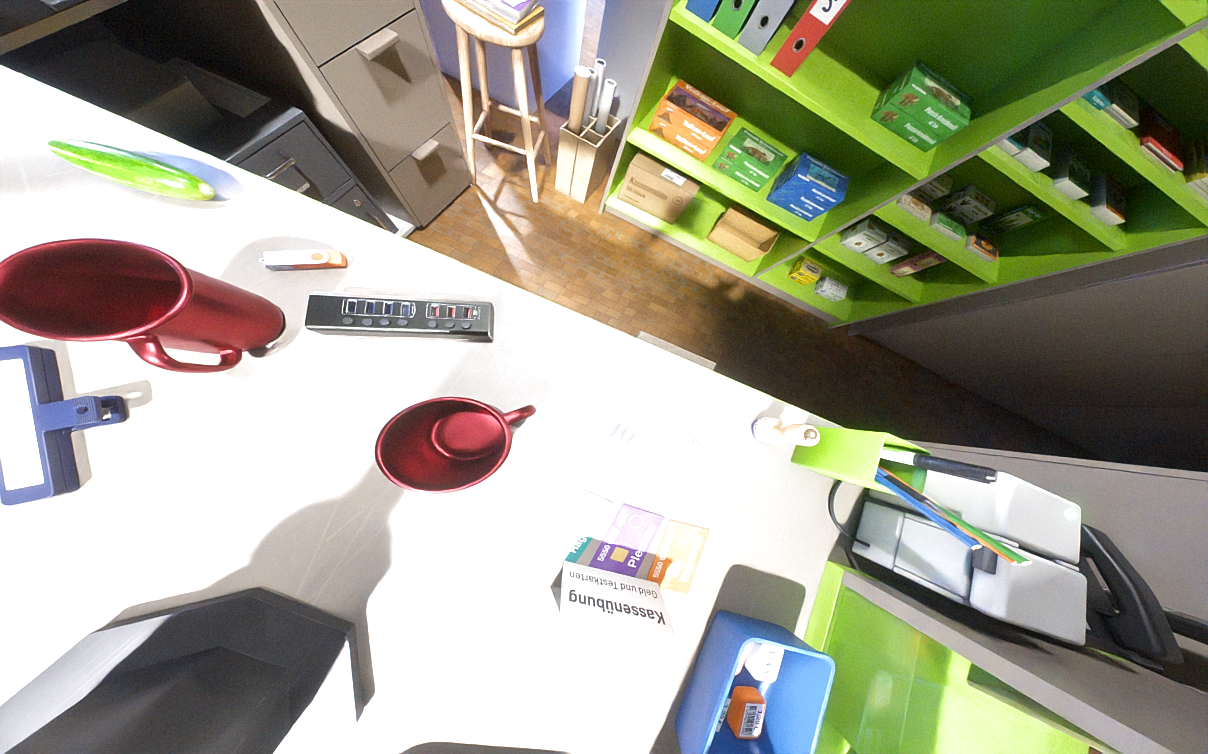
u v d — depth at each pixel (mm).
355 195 924
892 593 288
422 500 251
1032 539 265
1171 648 312
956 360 1580
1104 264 972
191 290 177
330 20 602
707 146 1042
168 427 220
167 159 252
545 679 249
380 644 226
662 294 1468
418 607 237
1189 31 502
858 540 335
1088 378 1365
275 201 266
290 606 211
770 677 278
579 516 279
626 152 1155
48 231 224
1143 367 1198
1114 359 1211
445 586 244
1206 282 841
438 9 1155
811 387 1594
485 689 237
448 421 264
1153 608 330
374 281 274
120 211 237
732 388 350
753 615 304
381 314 245
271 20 543
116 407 212
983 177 1022
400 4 687
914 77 746
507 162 1392
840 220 1099
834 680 280
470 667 238
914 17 758
